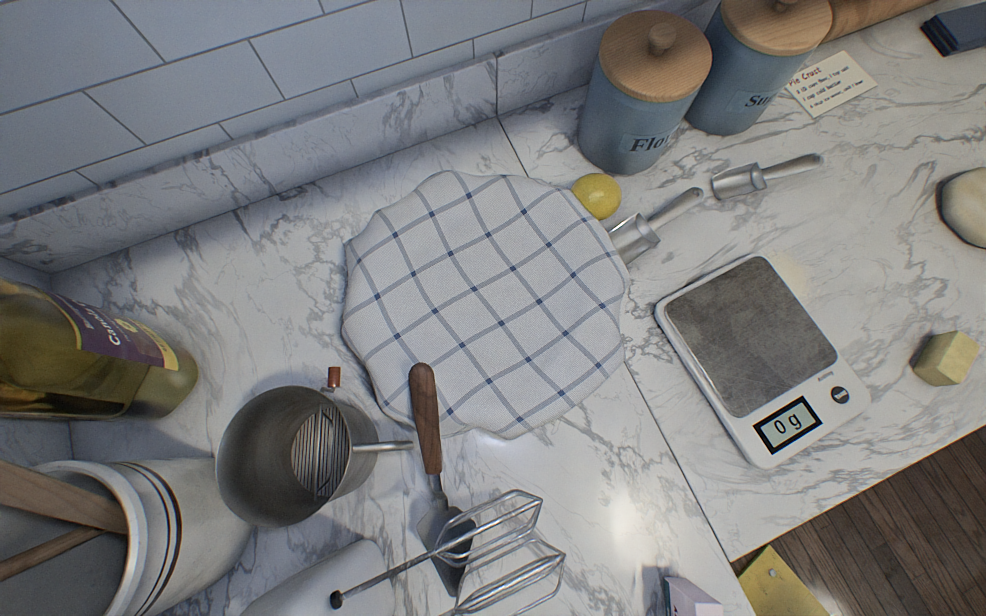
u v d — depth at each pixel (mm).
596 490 474
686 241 566
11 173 422
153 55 381
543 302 430
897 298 544
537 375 400
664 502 471
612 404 502
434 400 363
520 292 435
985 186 564
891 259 560
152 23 359
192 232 565
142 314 531
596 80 498
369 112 522
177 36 375
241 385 506
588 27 545
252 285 544
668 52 475
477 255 445
